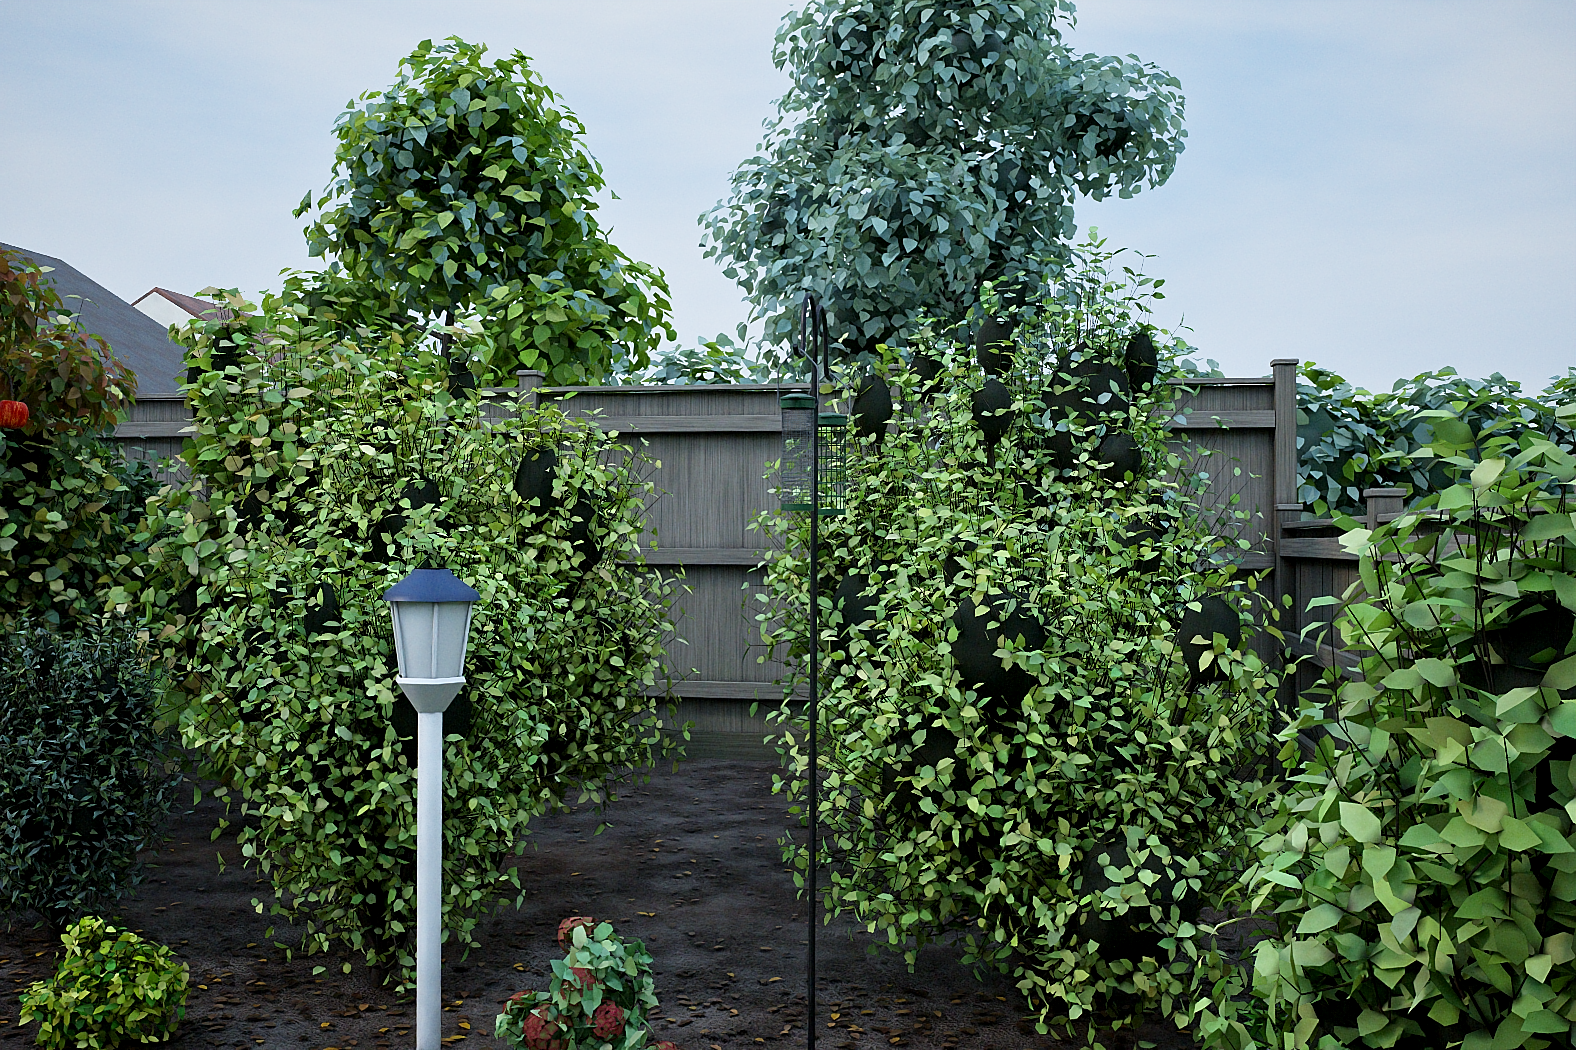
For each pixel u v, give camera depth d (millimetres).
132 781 3755
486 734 3069
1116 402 5248
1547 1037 1528
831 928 3823
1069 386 5207
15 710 3673
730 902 4086
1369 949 1635
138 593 5415
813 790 2800
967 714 2785
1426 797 1365
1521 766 1298
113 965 2782
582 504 3937
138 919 3829
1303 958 1661
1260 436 6456
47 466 5031
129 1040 2902
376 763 2974
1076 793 2842
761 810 5512
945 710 3025
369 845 3085
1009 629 2878
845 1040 2958
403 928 3116
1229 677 2820
